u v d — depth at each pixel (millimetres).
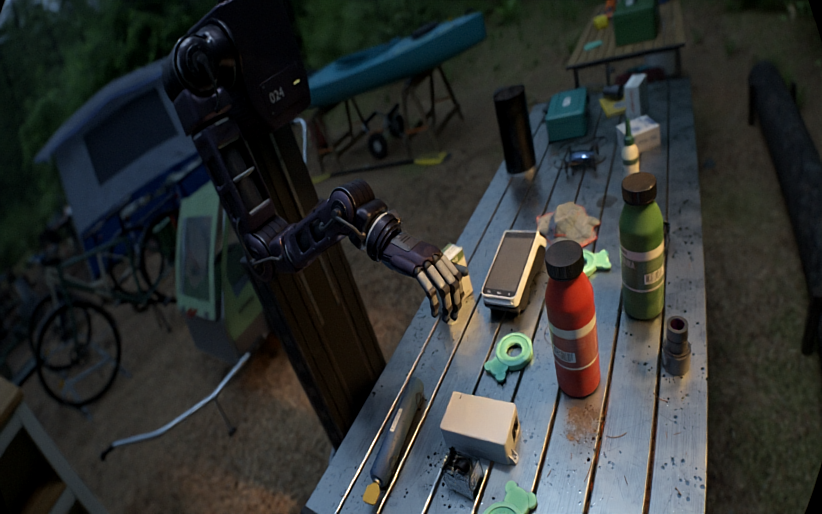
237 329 2158
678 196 866
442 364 787
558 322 571
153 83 6000
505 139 1204
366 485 653
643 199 588
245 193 759
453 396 665
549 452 574
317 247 680
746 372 1251
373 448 712
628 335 662
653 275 628
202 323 2276
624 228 626
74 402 2826
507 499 538
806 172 1444
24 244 15596
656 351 617
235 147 759
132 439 1830
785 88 1978
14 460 1277
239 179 749
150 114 6070
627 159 909
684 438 502
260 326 2273
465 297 904
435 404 722
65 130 5504
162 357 3088
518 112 1154
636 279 643
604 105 1354
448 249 889
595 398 605
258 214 766
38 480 1331
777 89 1983
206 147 726
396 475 648
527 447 594
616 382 609
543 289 829
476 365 751
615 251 824
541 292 825
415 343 862
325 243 666
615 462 522
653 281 633
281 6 834
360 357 1294
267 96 805
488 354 763
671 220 820
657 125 1035
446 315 564
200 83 691
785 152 1643
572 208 934
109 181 5966
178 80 670
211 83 708
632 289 657
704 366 561
